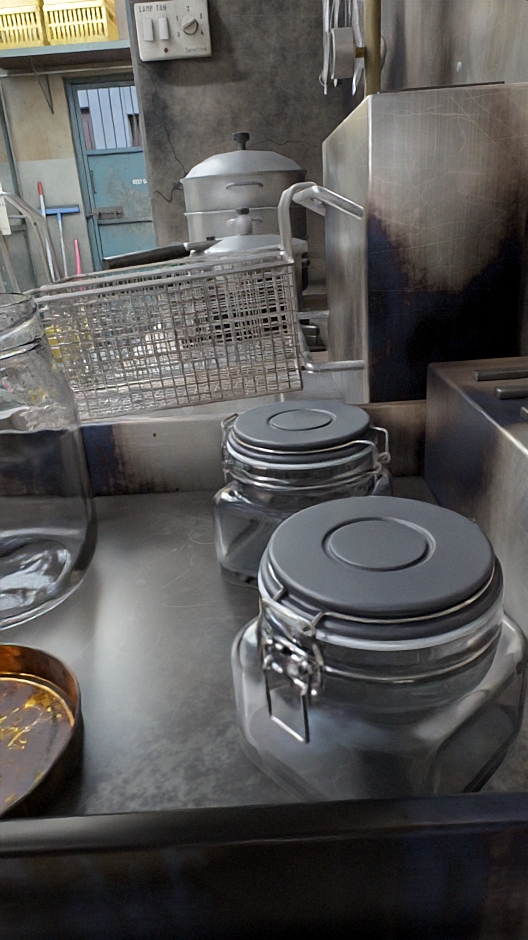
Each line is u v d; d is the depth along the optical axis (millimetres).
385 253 518
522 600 340
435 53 748
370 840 172
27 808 247
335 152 681
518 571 343
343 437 360
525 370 447
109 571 435
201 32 1475
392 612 206
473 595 217
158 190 1636
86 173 5080
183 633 365
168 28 1472
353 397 666
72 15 4488
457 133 484
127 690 324
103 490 555
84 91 6874
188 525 491
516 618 351
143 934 187
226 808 182
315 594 216
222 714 304
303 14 1491
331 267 794
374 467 367
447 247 516
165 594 403
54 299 567
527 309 534
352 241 599
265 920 185
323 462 357
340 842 172
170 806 258
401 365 554
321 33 1506
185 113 1569
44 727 303
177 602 394
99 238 5270
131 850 173
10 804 264
